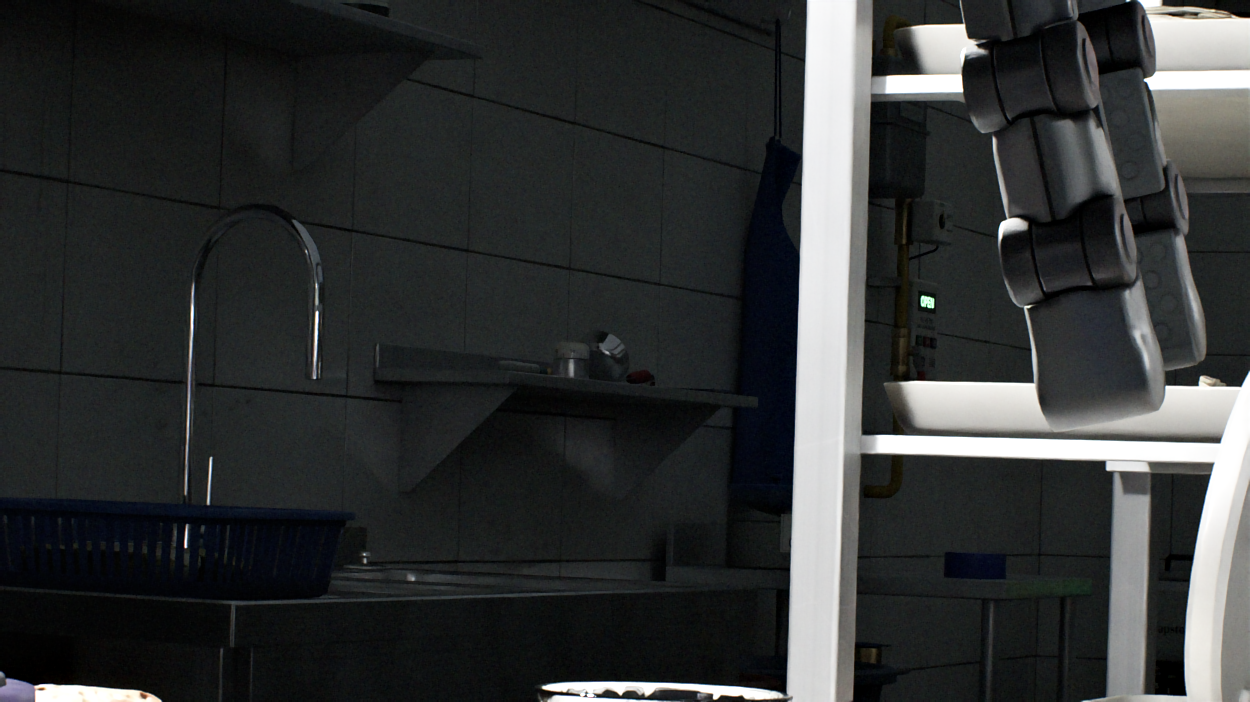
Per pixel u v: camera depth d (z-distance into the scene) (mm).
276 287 5034
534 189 5842
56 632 3665
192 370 4654
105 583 3764
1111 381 495
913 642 7693
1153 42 545
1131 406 496
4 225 4378
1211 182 1884
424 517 5483
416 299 5447
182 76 4780
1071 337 495
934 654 7831
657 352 6337
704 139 6530
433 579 5117
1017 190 496
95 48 4570
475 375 5238
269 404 5021
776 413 6625
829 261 1464
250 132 4958
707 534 6458
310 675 3729
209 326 4858
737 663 4874
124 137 4642
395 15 5366
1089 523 8521
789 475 6617
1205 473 1878
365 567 5091
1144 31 540
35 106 4439
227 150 4898
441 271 5526
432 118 5488
